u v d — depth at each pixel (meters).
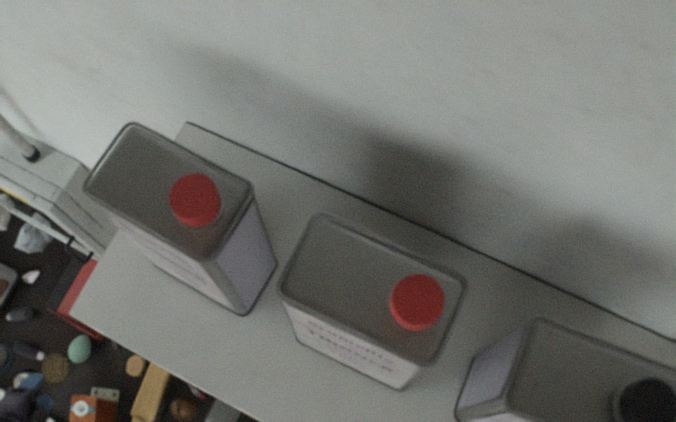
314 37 0.380
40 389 1.635
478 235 0.529
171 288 0.551
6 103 0.918
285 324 0.538
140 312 0.544
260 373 0.524
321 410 0.512
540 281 0.547
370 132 0.458
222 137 0.609
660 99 0.282
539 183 0.407
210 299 0.545
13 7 0.558
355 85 0.409
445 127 0.402
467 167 0.435
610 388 0.349
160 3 0.428
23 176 1.015
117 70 0.580
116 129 0.757
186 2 0.411
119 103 0.664
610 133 0.324
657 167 0.329
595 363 0.355
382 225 0.569
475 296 0.543
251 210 0.411
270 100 0.487
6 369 1.650
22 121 0.975
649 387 0.331
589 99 0.309
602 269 0.472
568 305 0.538
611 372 0.352
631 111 0.300
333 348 0.463
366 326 0.366
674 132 0.297
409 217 0.567
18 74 0.748
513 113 0.353
